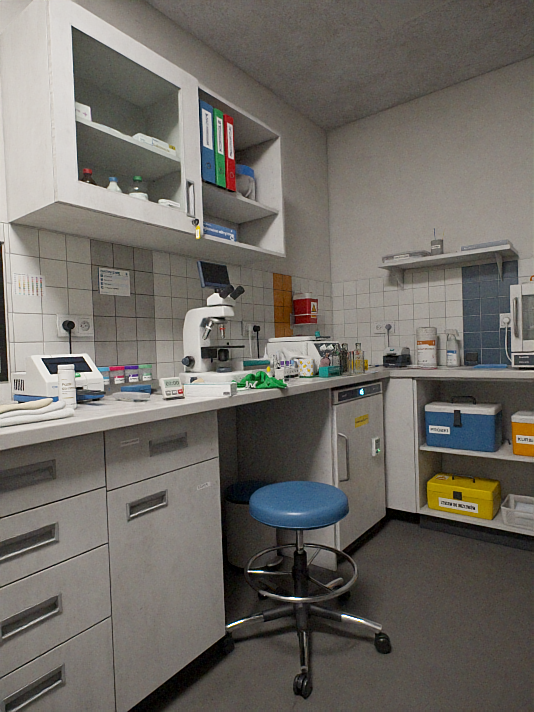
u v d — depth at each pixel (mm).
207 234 1890
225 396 1458
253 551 2088
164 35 2067
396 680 1404
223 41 2263
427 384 2633
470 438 2374
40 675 1012
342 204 3202
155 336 1997
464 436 2391
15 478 990
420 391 2534
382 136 3004
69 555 1069
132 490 1212
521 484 2570
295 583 1628
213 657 1537
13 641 967
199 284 2213
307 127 3048
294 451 2203
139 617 1225
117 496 1175
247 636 1642
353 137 3131
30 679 995
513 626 1647
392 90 2756
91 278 1753
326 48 2343
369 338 3110
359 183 3117
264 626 1698
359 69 2533
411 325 2929
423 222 2863
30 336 1564
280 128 2795
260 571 1637
